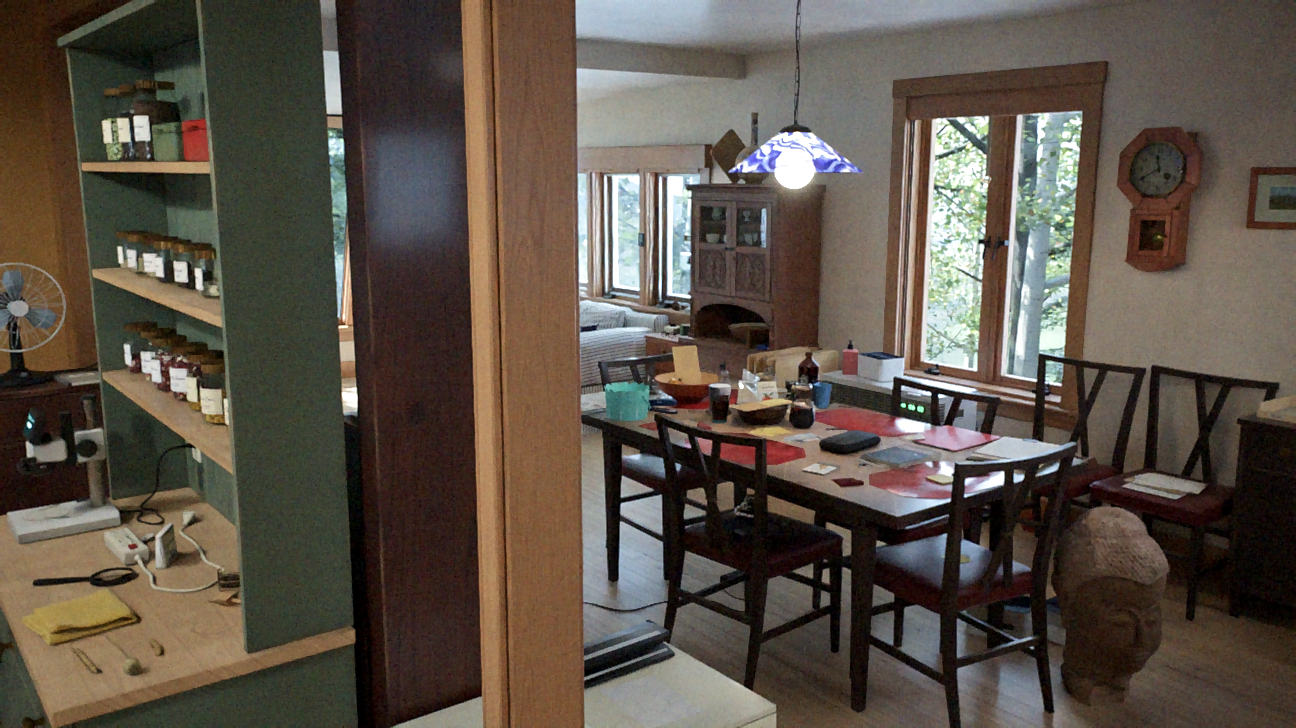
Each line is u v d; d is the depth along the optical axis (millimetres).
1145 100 4660
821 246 6264
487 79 1446
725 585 4080
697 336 6714
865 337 6069
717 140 6895
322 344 1904
